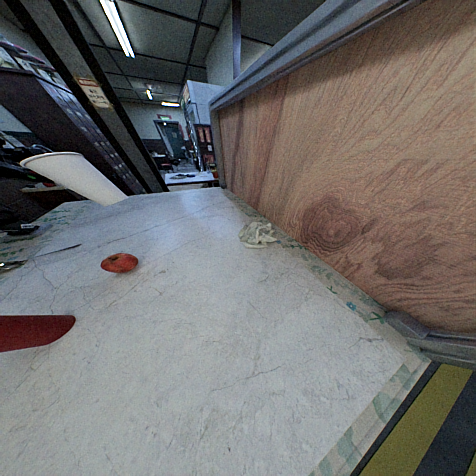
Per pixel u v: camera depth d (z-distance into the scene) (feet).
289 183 1.266
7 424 0.512
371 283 0.928
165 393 0.582
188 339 0.741
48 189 3.239
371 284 0.931
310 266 1.204
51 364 0.650
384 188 0.680
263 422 0.526
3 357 0.668
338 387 0.605
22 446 0.476
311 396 0.582
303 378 0.626
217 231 1.636
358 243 0.903
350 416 0.541
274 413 0.544
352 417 0.539
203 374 0.631
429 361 0.687
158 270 1.131
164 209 2.131
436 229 0.580
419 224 0.619
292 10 4.133
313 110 0.836
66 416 0.529
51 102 3.624
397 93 0.536
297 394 0.586
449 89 0.442
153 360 0.668
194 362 0.665
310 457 0.469
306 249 1.396
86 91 1.752
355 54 0.595
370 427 0.524
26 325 0.611
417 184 0.579
